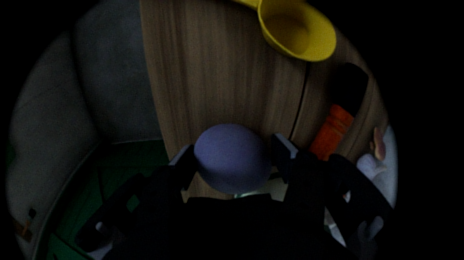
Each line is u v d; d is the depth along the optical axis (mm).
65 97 542
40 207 380
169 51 71
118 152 991
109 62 580
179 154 92
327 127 83
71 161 729
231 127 86
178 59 76
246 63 74
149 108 890
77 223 498
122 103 845
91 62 535
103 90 741
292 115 99
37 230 300
